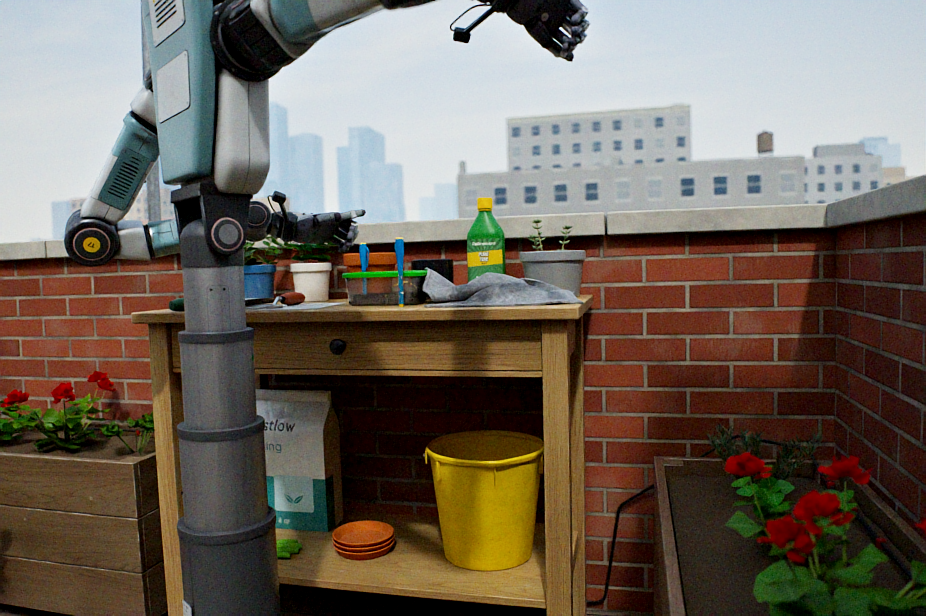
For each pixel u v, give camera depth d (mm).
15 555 1808
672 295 1762
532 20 1063
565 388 1348
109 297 2178
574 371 1740
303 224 1469
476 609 1891
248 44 982
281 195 1404
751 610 959
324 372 1488
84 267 2195
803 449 1393
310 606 1928
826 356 1681
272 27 911
